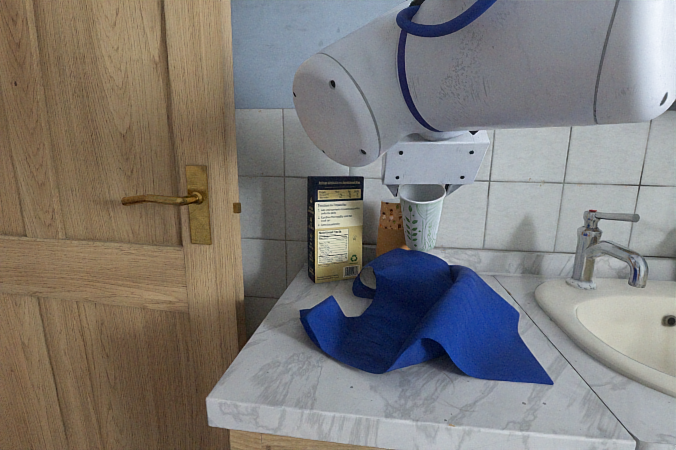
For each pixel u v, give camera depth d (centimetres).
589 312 59.1
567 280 65.4
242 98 75.9
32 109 66.0
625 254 54.3
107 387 79.5
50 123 67.5
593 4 14.3
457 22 16.8
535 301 60.0
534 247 73.3
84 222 70.9
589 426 31.8
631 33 13.7
